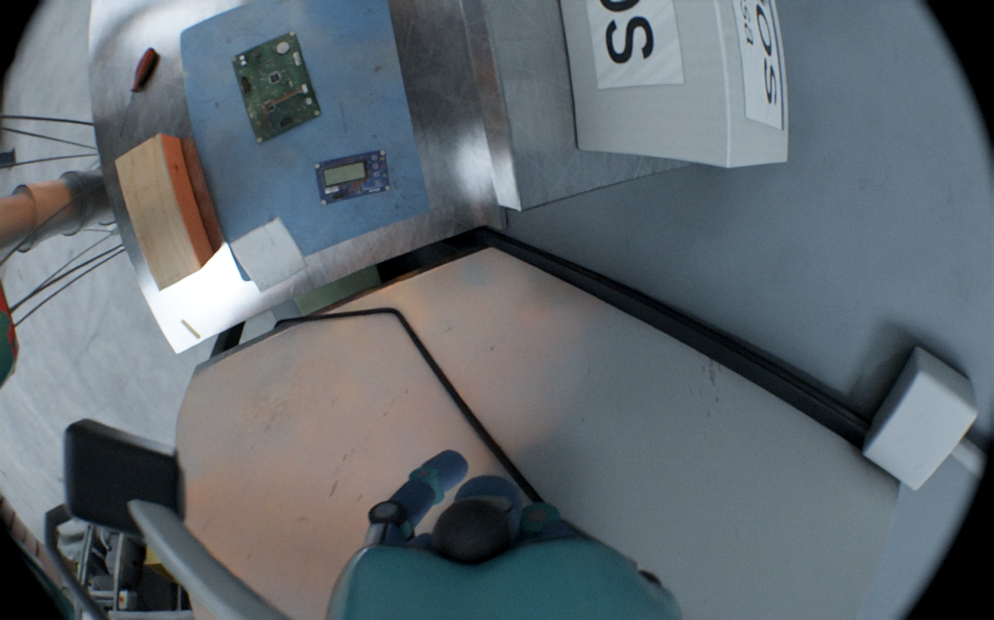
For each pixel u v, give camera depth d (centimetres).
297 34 34.3
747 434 19.6
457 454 14.1
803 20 8.9
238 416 31.9
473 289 50.3
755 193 20.2
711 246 26.5
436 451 25.9
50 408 53.7
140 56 20.3
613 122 12.4
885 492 7.6
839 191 13.0
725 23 6.3
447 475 12.9
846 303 14.7
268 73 34.7
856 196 11.7
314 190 46.2
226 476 23.7
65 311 60.6
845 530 8.2
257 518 19.8
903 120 5.5
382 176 50.7
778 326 21.7
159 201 27.2
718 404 23.2
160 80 24.8
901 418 7.8
